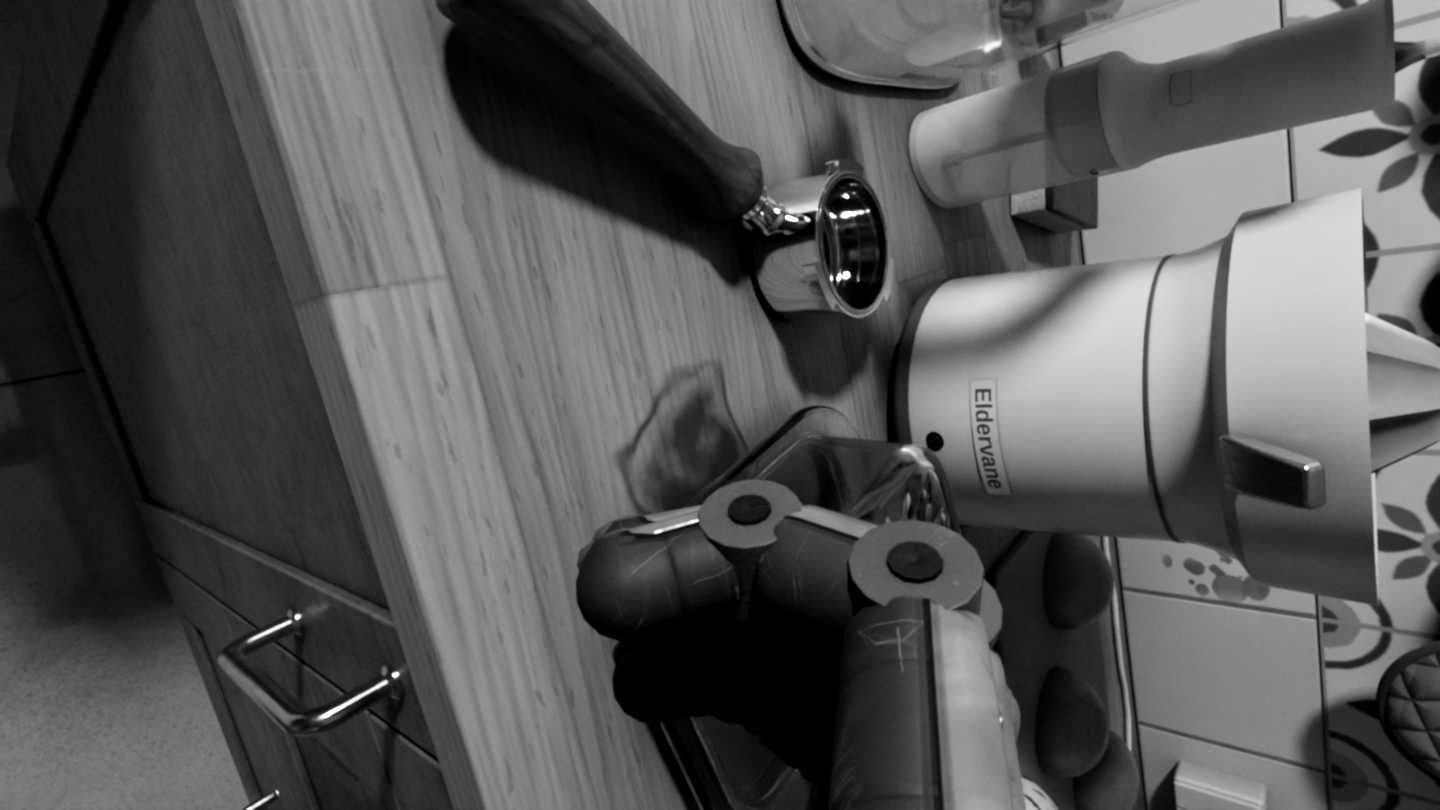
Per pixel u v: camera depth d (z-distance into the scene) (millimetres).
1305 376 238
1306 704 606
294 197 171
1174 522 299
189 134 294
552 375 221
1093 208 547
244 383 344
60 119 431
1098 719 489
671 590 79
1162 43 547
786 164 313
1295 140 511
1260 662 621
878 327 367
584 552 85
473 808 208
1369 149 487
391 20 188
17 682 719
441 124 197
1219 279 273
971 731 57
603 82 203
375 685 285
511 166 213
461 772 206
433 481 192
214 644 616
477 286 203
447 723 203
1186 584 643
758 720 117
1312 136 504
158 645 803
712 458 272
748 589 82
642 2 253
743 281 289
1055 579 505
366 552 292
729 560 80
